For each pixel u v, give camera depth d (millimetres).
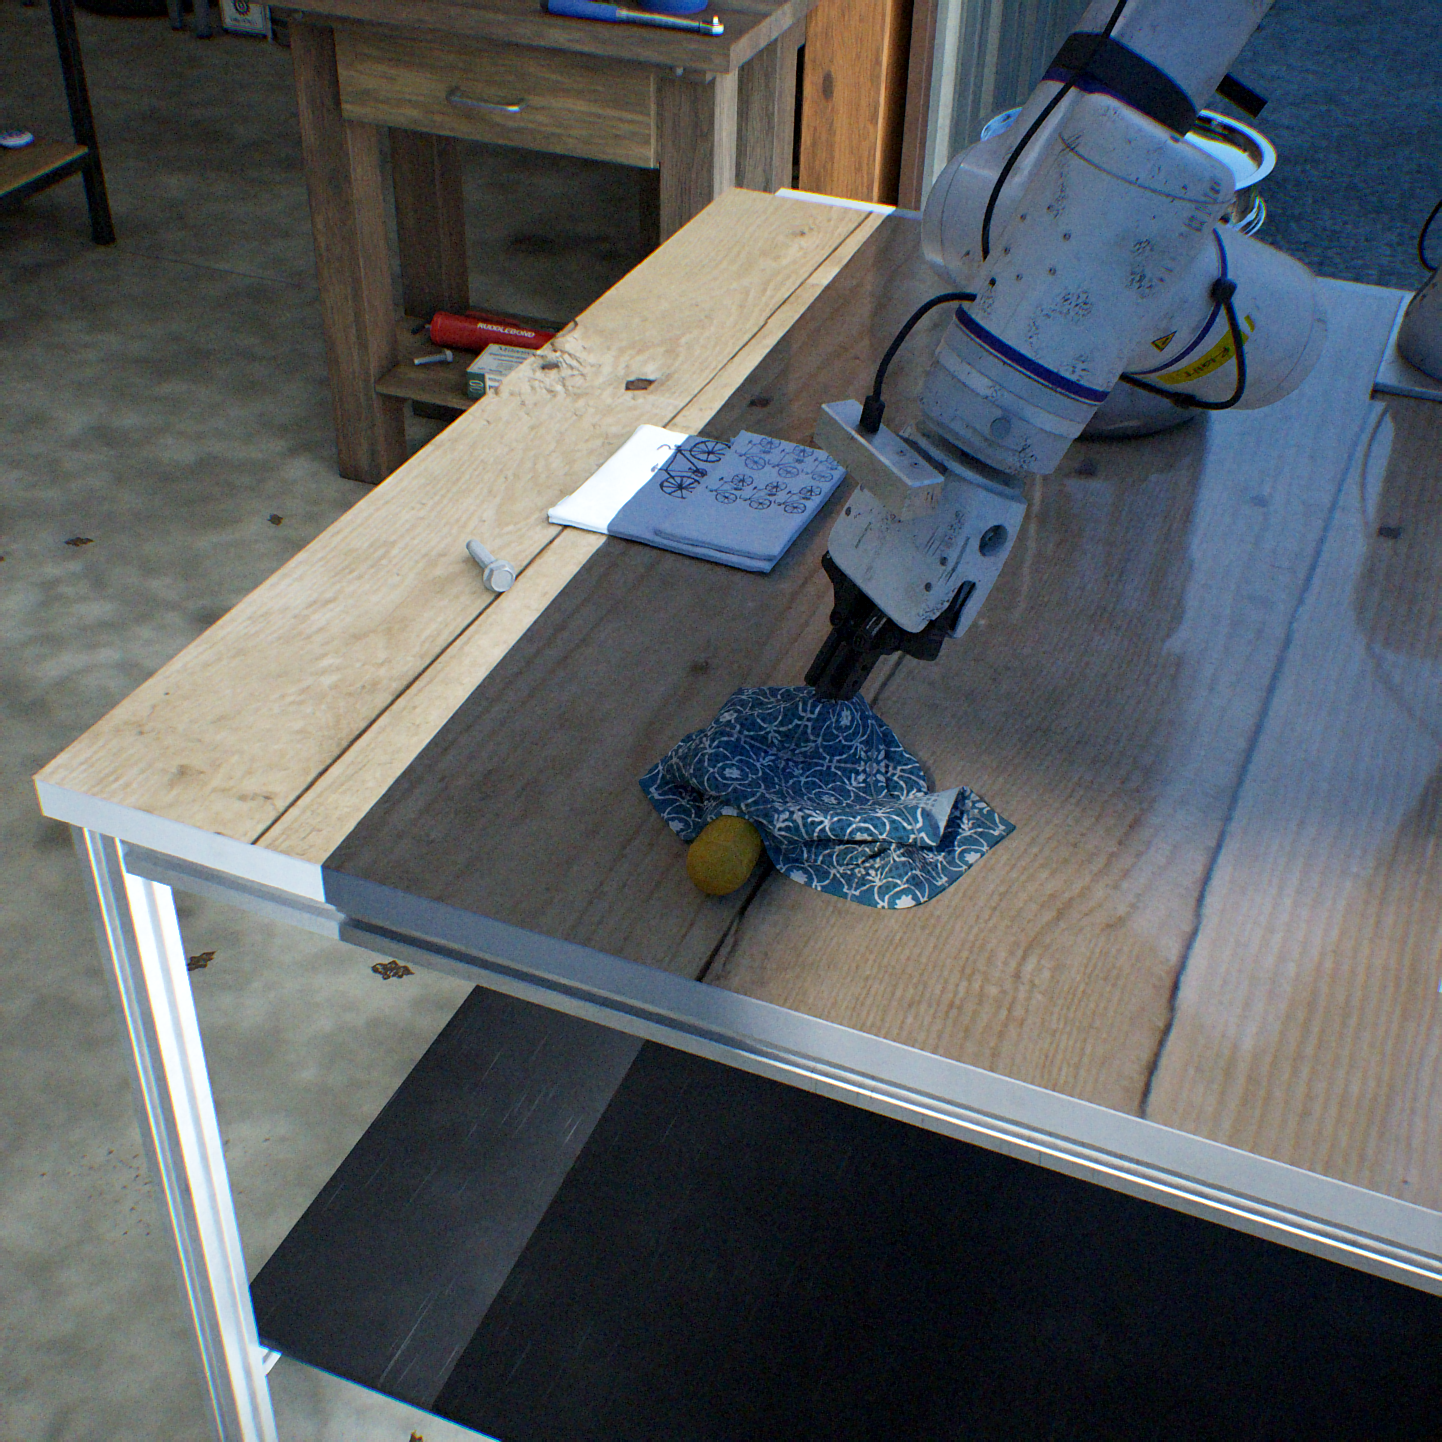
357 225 3041
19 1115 2140
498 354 3185
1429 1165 1001
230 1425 1656
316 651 1368
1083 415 1073
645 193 3522
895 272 1951
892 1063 1074
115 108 4880
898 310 1875
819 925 1141
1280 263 1138
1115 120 1002
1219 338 1098
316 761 1263
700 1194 1772
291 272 4068
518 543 1497
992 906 1159
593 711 1315
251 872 1207
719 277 1932
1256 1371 1632
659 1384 1608
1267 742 1302
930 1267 1711
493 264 4129
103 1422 1831
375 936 1211
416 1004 2293
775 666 1365
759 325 1839
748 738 1191
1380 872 1193
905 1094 1110
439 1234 1729
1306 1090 1042
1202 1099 1035
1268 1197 1017
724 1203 1764
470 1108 1852
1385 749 1299
